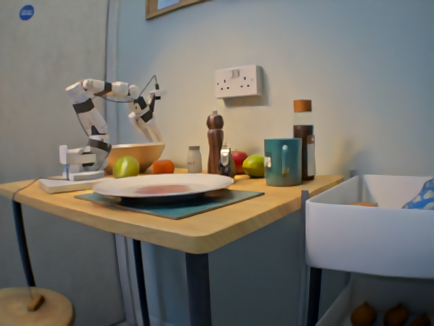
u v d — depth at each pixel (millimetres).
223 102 1074
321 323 645
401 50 742
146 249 1358
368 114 818
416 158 753
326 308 926
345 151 865
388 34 756
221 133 965
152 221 462
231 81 1010
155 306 1370
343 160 870
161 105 1233
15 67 1076
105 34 1384
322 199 592
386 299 780
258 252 1049
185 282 1248
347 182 723
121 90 865
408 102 751
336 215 495
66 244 1285
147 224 446
